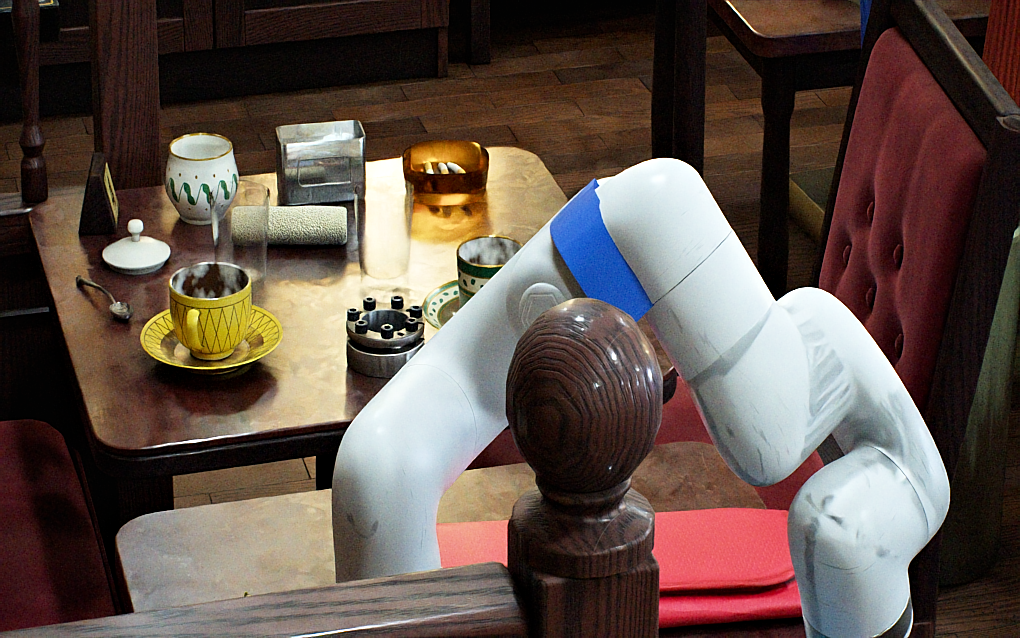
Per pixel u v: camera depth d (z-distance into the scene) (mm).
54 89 5503
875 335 3343
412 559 2213
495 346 2267
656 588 1635
